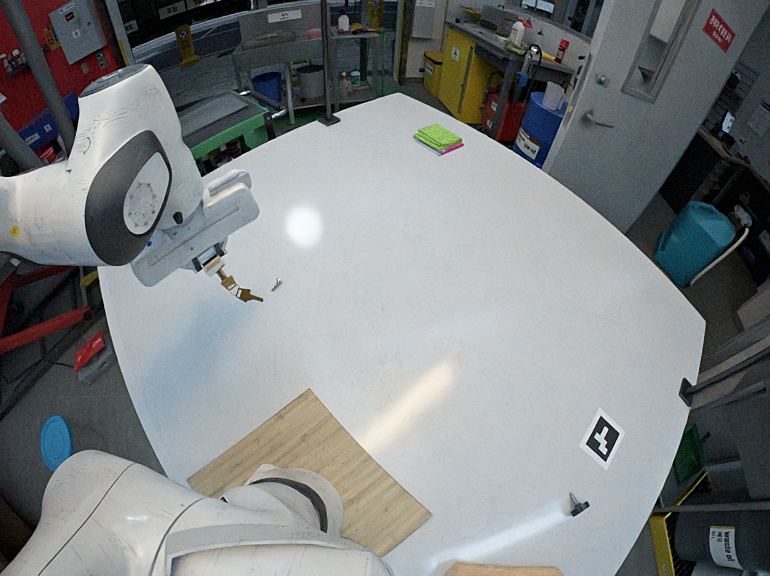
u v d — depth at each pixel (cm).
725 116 146.8
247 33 194.3
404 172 84.1
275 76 226.8
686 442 93.3
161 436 43.4
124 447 98.7
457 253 69.2
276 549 10.9
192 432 45.0
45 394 101.0
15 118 140.4
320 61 346.6
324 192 78.4
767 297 111.7
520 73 152.6
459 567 32.8
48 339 120.4
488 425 49.0
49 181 12.8
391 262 67.1
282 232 70.6
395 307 61.3
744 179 172.2
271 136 98.5
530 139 163.0
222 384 50.7
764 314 114.8
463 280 65.3
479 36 168.1
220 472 40.8
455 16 233.9
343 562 11.3
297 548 11.4
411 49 265.1
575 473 42.7
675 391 49.8
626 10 43.3
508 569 32.0
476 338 58.2
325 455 44.5
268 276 63.9
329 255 67.4
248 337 56.3
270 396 50.5
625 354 56.1
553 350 56.9
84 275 145.8
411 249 69.2
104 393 111.2
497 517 39.5
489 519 39.4
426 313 60.8
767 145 136.9
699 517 59.1
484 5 183.3
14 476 65.9
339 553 12.0
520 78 153.7
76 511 6.7
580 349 57.0
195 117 90.7
